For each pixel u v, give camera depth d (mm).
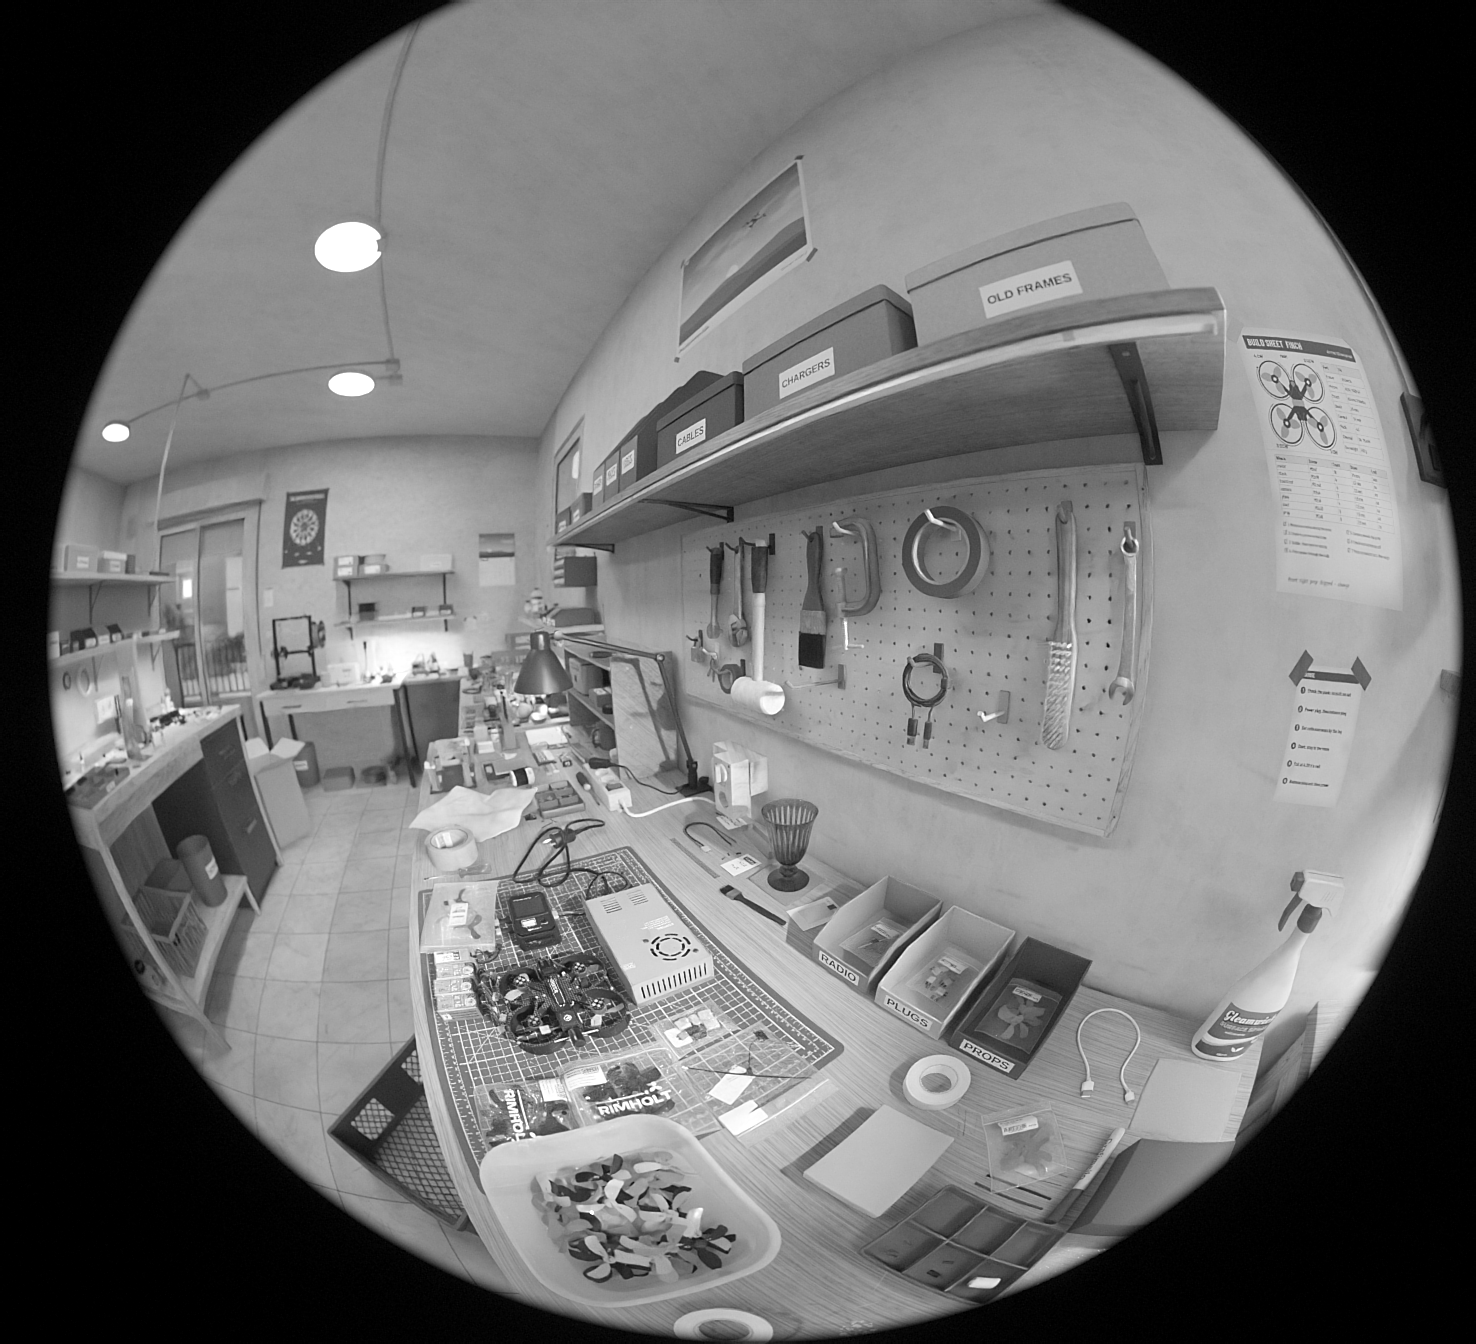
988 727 499
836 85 429
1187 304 115
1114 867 364
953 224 422
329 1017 503
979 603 501
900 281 529
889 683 625
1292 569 191
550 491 2661
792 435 484
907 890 575
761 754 936
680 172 798
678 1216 115
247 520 1651
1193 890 267
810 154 593
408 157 364
